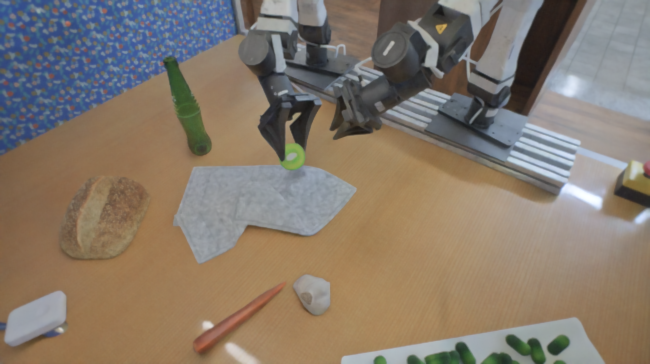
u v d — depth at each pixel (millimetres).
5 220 719
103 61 952
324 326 573
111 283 625
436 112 901
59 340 559
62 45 858
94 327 573
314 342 556
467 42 529
